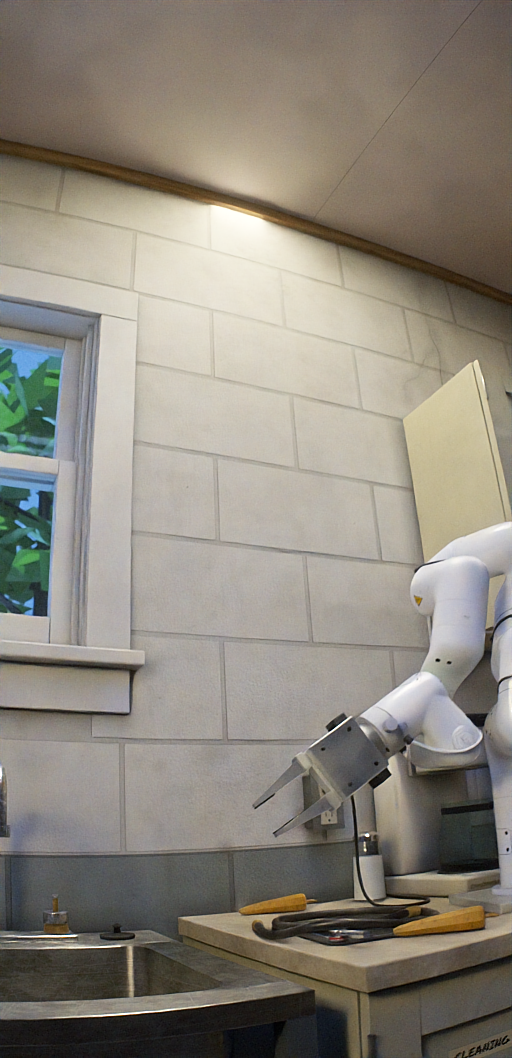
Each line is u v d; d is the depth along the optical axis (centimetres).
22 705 121.5
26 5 131.8
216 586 148.1
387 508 175.7
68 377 161.6
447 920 83.1
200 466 157.3
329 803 95.7
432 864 133.8
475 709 164.5
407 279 215.1
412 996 70.8
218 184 189.3
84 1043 56.7
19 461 143.6
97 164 177.2
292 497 164.7
